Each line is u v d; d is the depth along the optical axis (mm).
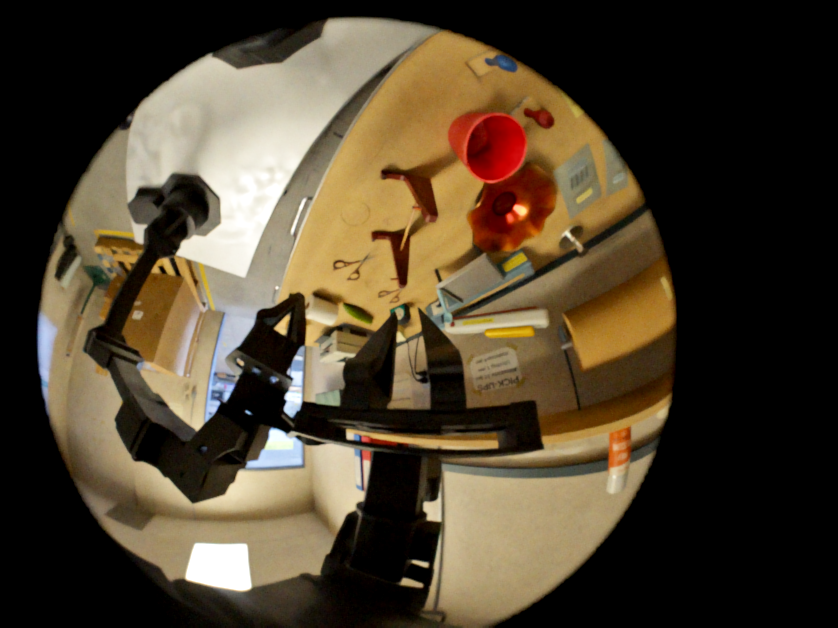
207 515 1127
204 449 107
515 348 523
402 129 173
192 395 1585
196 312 1682
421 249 427
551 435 218
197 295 1551
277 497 1684
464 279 439
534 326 363
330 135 620
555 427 244
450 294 498
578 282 330
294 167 291
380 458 83
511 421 61
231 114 146
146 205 207
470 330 531
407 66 75
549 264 410
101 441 643
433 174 244
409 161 225
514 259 395
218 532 970
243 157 241
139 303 947
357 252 435
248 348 95
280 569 726
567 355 326
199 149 185
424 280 548
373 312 733
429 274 520
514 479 399
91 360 824
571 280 352
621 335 137
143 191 191
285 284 532
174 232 266
